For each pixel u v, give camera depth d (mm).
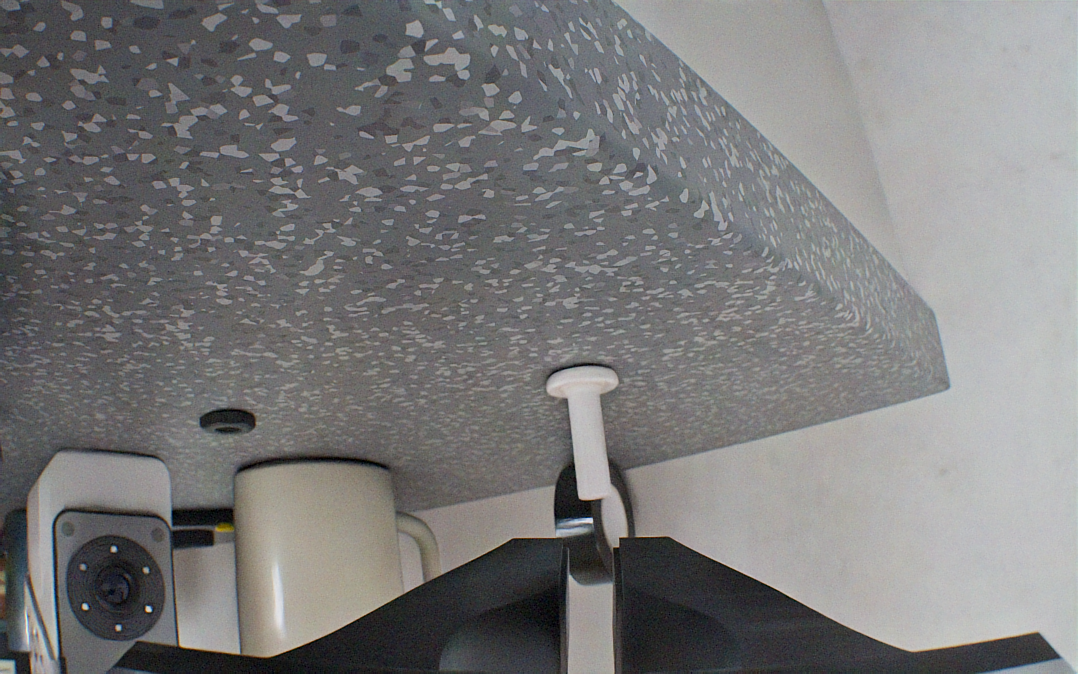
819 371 293
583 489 245
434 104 116
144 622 286
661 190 150
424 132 123
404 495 472
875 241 342
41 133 105
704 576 119
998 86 369
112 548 288
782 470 409
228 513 473
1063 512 319
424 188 140
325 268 166
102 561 283
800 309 223
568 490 395
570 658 461
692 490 437
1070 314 333
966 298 367
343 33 98
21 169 113
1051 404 332
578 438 250
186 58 97
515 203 149
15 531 438
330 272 168
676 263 183
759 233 182
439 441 336
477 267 174
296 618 319
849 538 381
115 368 210
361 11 95
